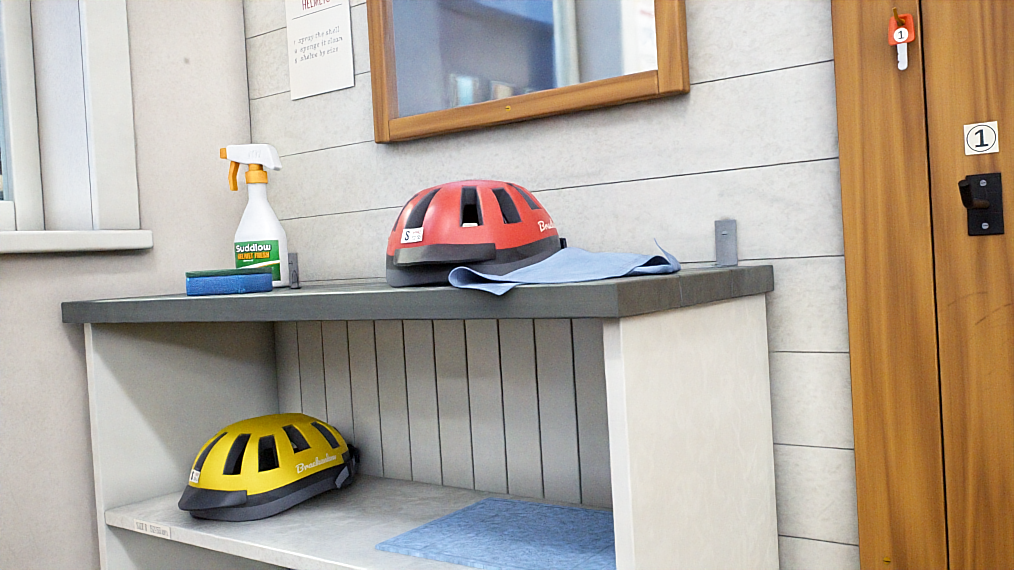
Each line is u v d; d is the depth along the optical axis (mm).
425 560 1000
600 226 1185
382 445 1407
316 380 1490
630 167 1154
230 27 1573
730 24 1066
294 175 1536
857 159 968
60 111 1401
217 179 1541
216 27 1550
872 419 972
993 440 903
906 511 955
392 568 979
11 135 1409
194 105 1510
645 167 1142
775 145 1041
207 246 1521
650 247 1143
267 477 1212
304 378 1508
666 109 1120
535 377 1228
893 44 923
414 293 883
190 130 1503
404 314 892
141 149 1431
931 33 918
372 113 1420
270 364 1542
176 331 1402
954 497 927
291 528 1154
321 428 1330
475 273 882
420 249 954
